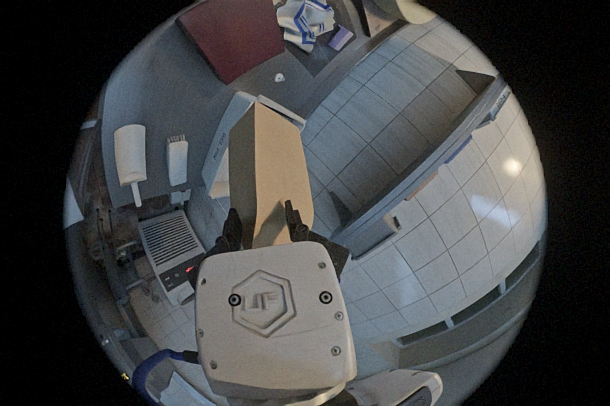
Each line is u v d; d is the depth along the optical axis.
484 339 0.324
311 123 0.607
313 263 0.095
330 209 0.690
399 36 0.252
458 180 0.390
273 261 0.094
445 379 0.384
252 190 0.155
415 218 0.524
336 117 0.551
